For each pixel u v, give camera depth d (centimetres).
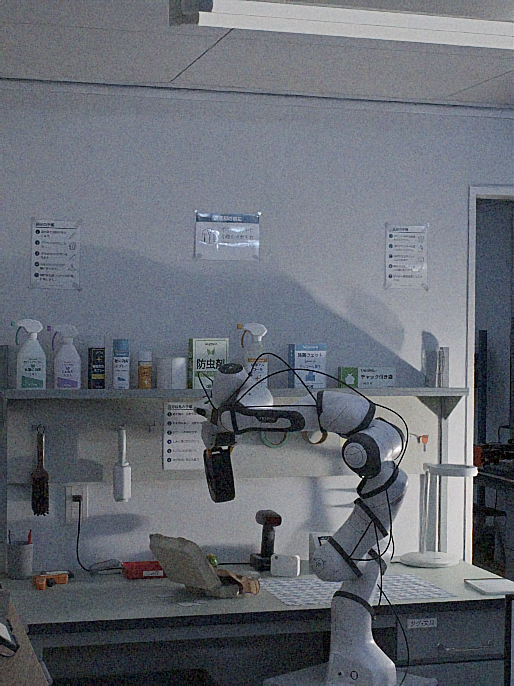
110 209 415.1
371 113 439.3
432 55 371.7
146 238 418.5
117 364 401.3
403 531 444.9
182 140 421.3
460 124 448.4
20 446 405.1
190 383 409.3
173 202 420.8
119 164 415.7
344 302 437.6
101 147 414.0
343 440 434.6
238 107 426.3
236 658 429.1
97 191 413.9
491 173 452.0
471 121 449.6
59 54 375.1
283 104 429.0
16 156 406.6
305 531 435.1
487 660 378.8
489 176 451.8
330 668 344.3
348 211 437.5
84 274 413.2
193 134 422.3
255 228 428.4
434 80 409.5
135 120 416.9
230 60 381.7
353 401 338.6
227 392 358.6
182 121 421.2
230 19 292.0
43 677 248.9
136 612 351.9
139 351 407.5
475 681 376.4
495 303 805.8
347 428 339.1
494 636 377.8
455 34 307.4
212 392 362.2
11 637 252.9
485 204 817.2
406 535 445.2
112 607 357.8
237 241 426.8
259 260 429.1
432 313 446.6
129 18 330.1
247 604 363.4
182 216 421.7
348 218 437.6
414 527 446.0
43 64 389.8
